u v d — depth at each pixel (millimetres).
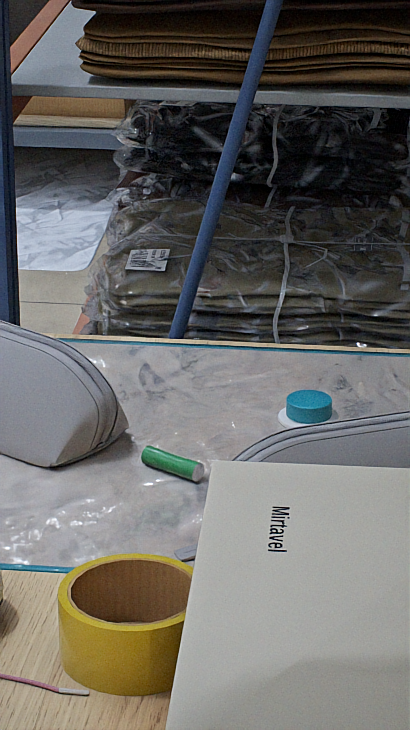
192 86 1644
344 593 960
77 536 1245
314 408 1396
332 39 1608
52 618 1148
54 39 1807
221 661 900
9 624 1141
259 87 1642
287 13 1632
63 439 1328
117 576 1130
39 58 1736
